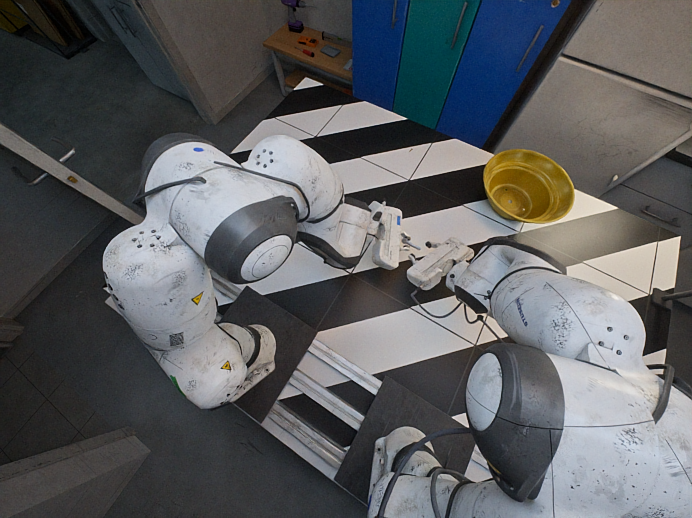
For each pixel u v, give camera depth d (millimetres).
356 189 1077
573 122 1066
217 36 1922
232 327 607
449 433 322
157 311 299
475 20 1061
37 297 1697
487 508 251
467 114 1408
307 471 1337
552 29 959
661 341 840
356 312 888
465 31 1110
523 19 980
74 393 1480
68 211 1644
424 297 905
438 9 1097
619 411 188
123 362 1543
